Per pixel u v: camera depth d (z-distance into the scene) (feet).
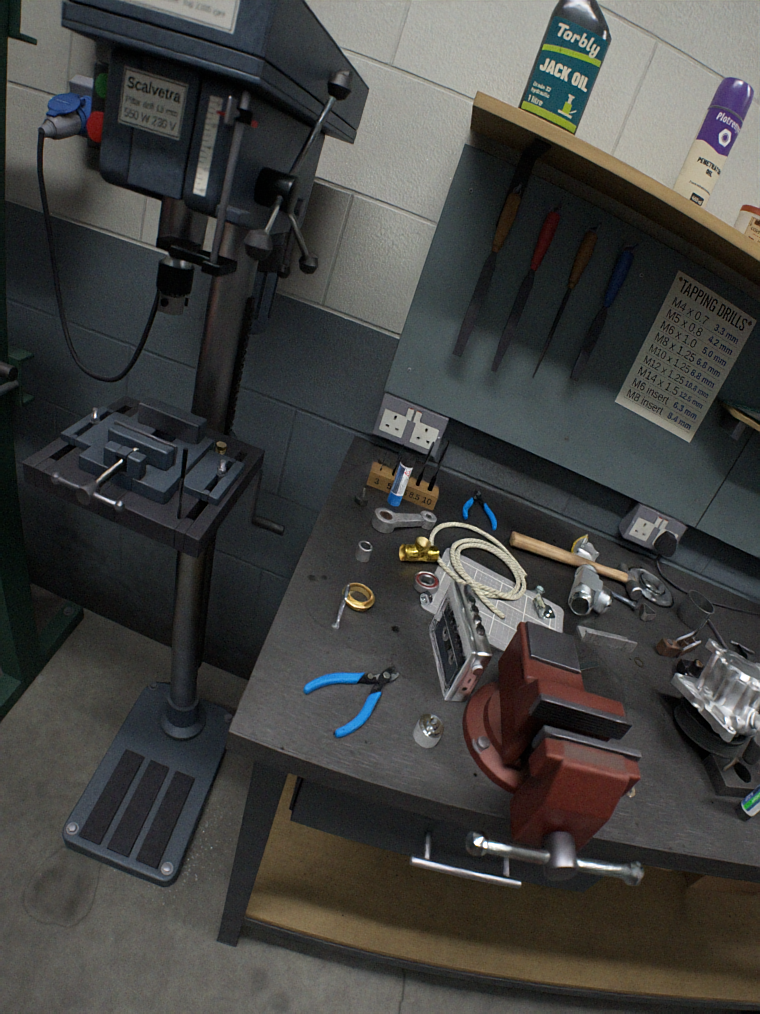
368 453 3.558
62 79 2.700
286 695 1.812
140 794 3.636
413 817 1.854
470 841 1.366
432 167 2.878
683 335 3.086
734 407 3.216
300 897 3.063
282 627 2.065
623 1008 3.631
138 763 3.826
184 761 4.040
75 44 2.601
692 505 3.656
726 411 3.291
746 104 2.139
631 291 3.005
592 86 2.216
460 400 3.459
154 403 2.345
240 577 4.501
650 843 1.798
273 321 3.414
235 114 1.333
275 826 3.402
